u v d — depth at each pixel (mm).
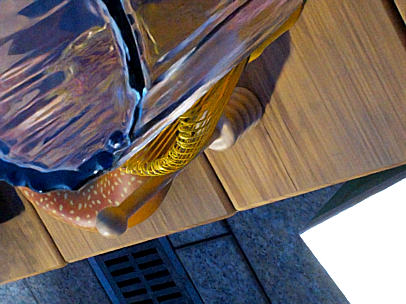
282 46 508
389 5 474
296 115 520
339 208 746
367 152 510
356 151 512
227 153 551
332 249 756
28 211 643
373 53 486
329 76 502
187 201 578
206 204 572
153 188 474
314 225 755
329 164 523
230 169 554
